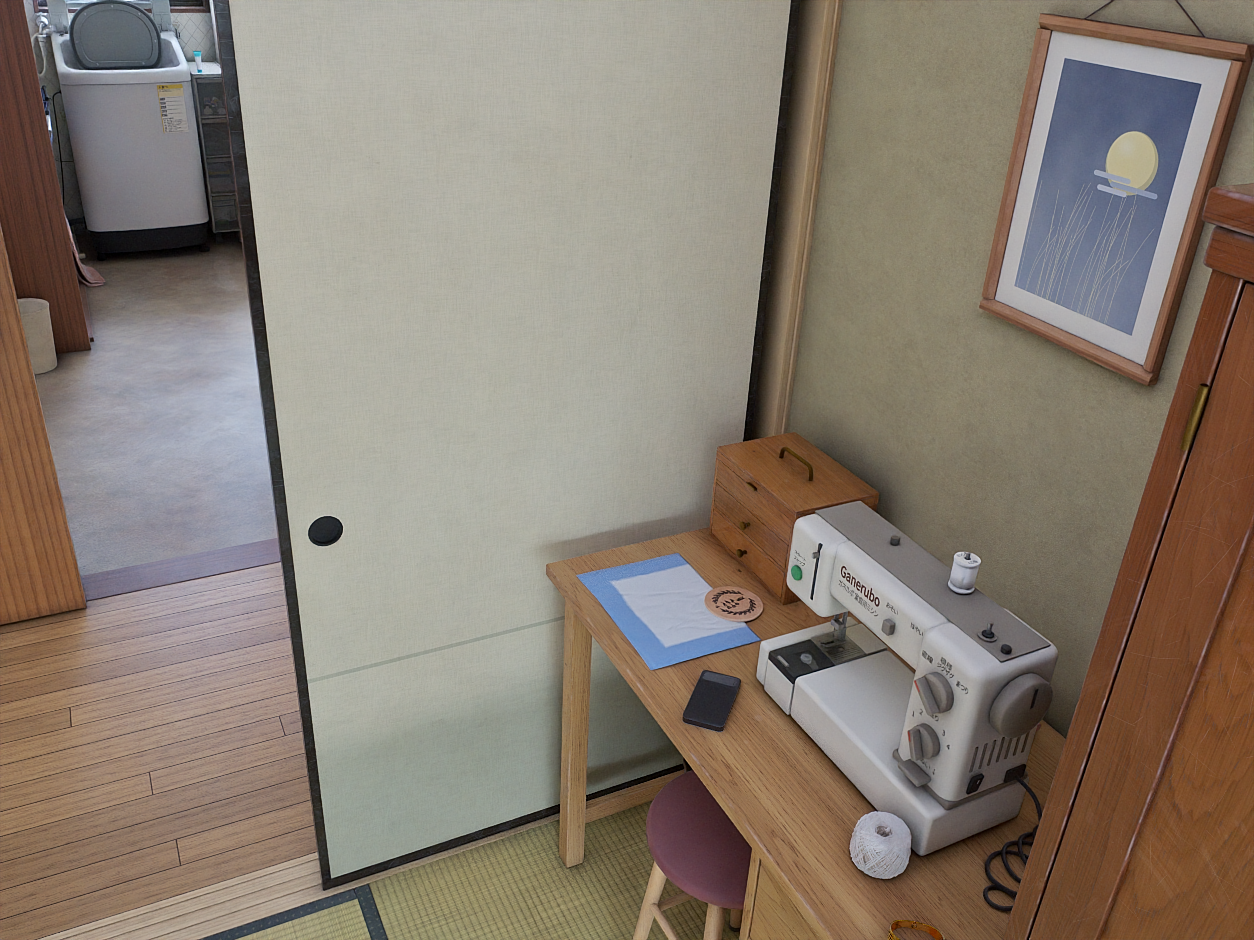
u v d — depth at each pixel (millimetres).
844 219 1834
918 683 1274
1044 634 1585
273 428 1655
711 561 1933
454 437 1809
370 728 2003
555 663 2142
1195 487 769
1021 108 1433
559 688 2177
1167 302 1288
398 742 2049
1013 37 1445
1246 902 796
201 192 5515
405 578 1890
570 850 2185
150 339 4593
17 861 2151
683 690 1614
